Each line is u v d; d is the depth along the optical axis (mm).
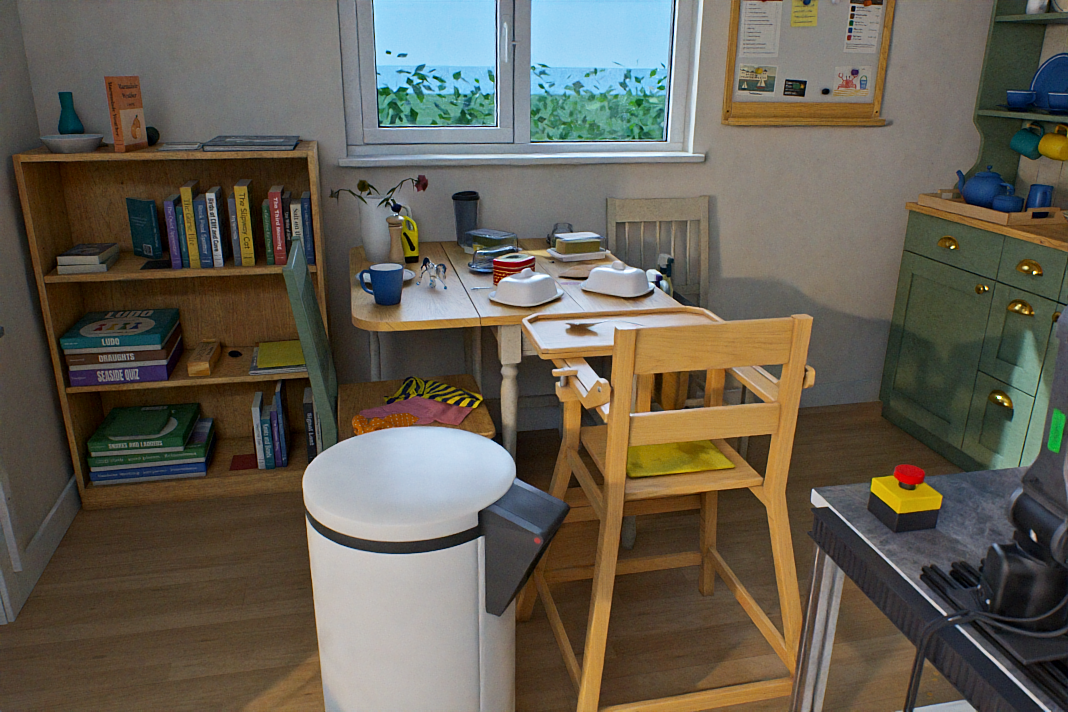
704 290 2982
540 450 2966
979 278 2683
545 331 1868
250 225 2378
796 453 2966
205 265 2380
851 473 2824
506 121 2827
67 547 2335
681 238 3011
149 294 2634
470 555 1244
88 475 2537
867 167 3080
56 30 2362
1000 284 2595
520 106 2808
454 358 2973
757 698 1646
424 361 2952
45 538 2251
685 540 2414
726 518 2534
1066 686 836
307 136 2611
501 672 1384
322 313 2476
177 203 2367
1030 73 2905
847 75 2930
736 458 1681
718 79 2842
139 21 2401
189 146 2330
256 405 2579
